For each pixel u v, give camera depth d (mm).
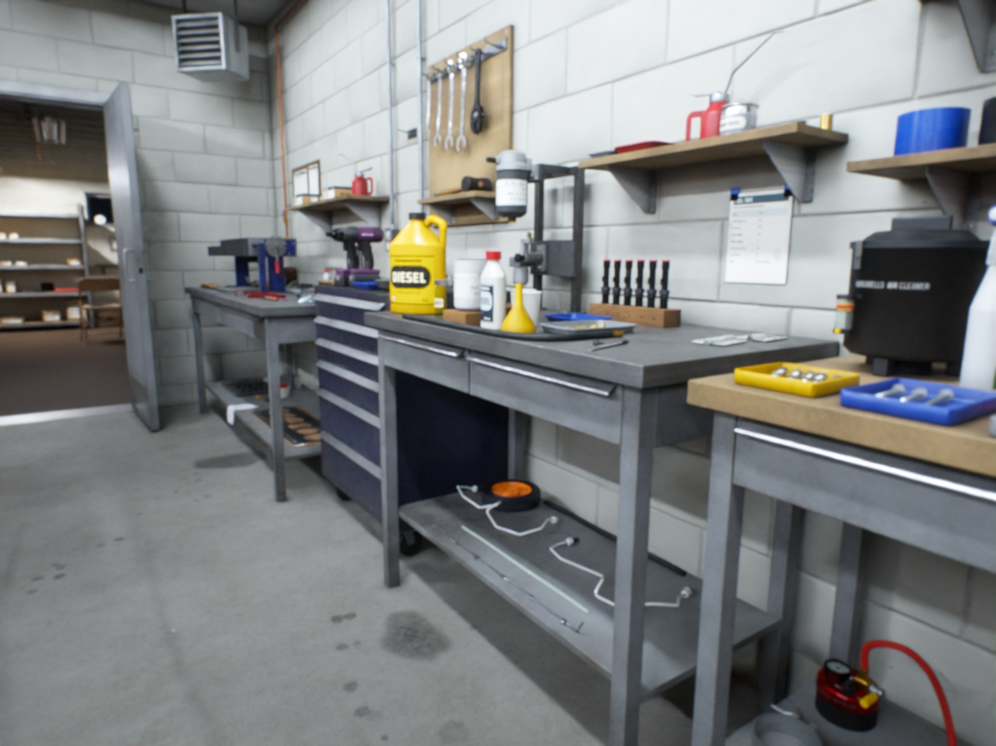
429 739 1410
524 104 2154
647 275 1766
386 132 3056
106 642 1753
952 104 1134
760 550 1548
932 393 867
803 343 1288
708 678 1051
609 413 1117
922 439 722
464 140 2366
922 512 756
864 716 1166
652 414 1076
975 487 694
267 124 4618
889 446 752
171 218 4357
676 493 1752
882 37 1219
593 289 1954
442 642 1766
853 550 1282
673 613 1452
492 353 1358
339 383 2486
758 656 1582
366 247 2450
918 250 967
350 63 3339
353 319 2301
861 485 813
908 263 977
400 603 1964
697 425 1151
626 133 1784
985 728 1181
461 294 1553
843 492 833
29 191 8905
